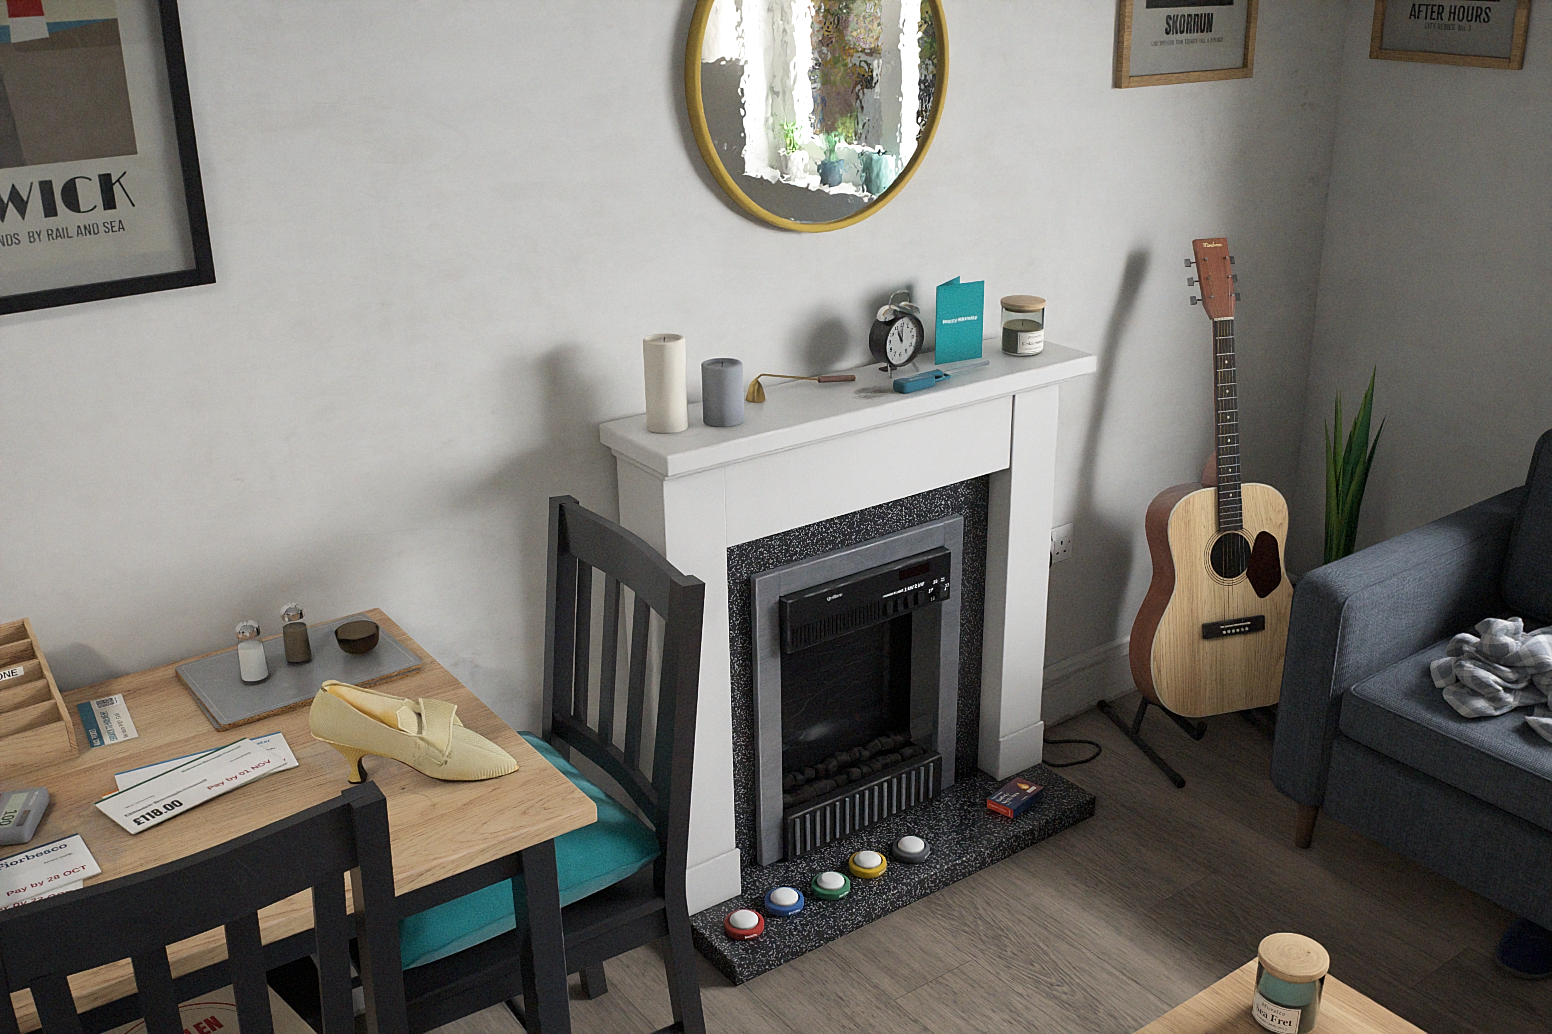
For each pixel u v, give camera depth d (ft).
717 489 7.993
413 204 7.112
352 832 4.798
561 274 7.694
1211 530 10.183
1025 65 9.154
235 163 6.564
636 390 8.176
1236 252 10.911
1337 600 8.716
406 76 6.906
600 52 7.453
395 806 5.768
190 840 5.554
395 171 7.011
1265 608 10.374
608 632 7.134
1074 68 9.406
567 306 7.770
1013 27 9.006
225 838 5.566
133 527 6.768
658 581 6.564
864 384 8.618
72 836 5.555
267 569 7.215
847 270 8.801
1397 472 11.435
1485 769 8.057
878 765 9.673
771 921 8.718
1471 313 10.626
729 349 8.465
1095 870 9.411
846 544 8.940
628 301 7.980
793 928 8.652
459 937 6.186
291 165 6.714
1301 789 9.202
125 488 6.695
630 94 7.621
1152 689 10.289
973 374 8.782
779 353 8.684
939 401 8.477
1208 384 11.169
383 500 7.475
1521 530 9.444
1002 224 9.432
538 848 5.834
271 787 5.906
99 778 5.976
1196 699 10.320
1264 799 10.140
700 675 8.305
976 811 9.783
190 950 4.935
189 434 6.798
